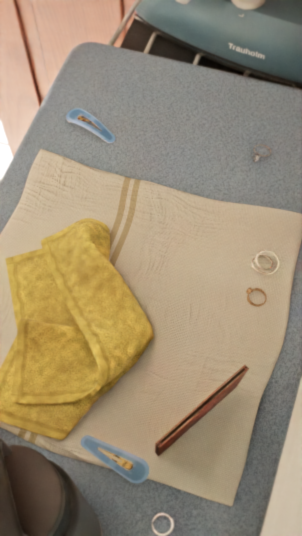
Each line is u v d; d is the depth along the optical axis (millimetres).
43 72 1420
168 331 691
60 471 449
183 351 680
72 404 641
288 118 814
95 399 645
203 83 842
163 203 761
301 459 1001
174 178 777
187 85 841
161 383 665
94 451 629
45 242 732
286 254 728
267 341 683
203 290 711
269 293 706
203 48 877
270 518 1192
